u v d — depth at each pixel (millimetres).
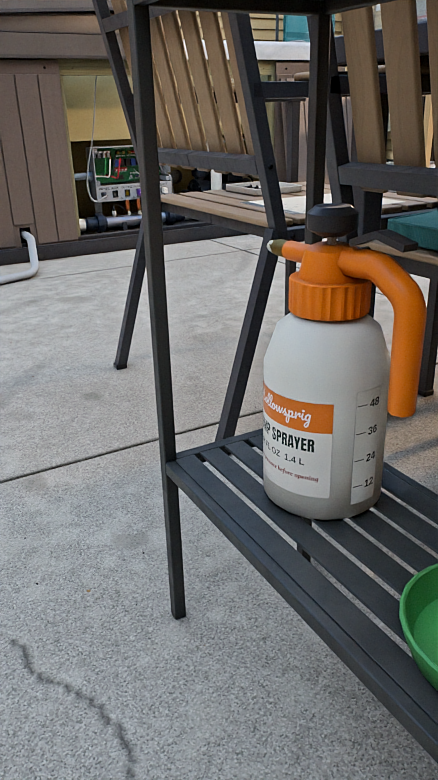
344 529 625
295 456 616
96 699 739
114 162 3062
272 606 868
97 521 1060
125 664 784
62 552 988
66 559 972
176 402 1486
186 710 722
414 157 832
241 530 628
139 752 677
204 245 3212
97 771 659
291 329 595
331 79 882
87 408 1469
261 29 6838
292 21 4253
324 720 706
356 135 909
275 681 755
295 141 1711
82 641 820
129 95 1464
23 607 880
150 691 747
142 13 575
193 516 1066
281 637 817
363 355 578
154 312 682
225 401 1226
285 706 723
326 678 757
